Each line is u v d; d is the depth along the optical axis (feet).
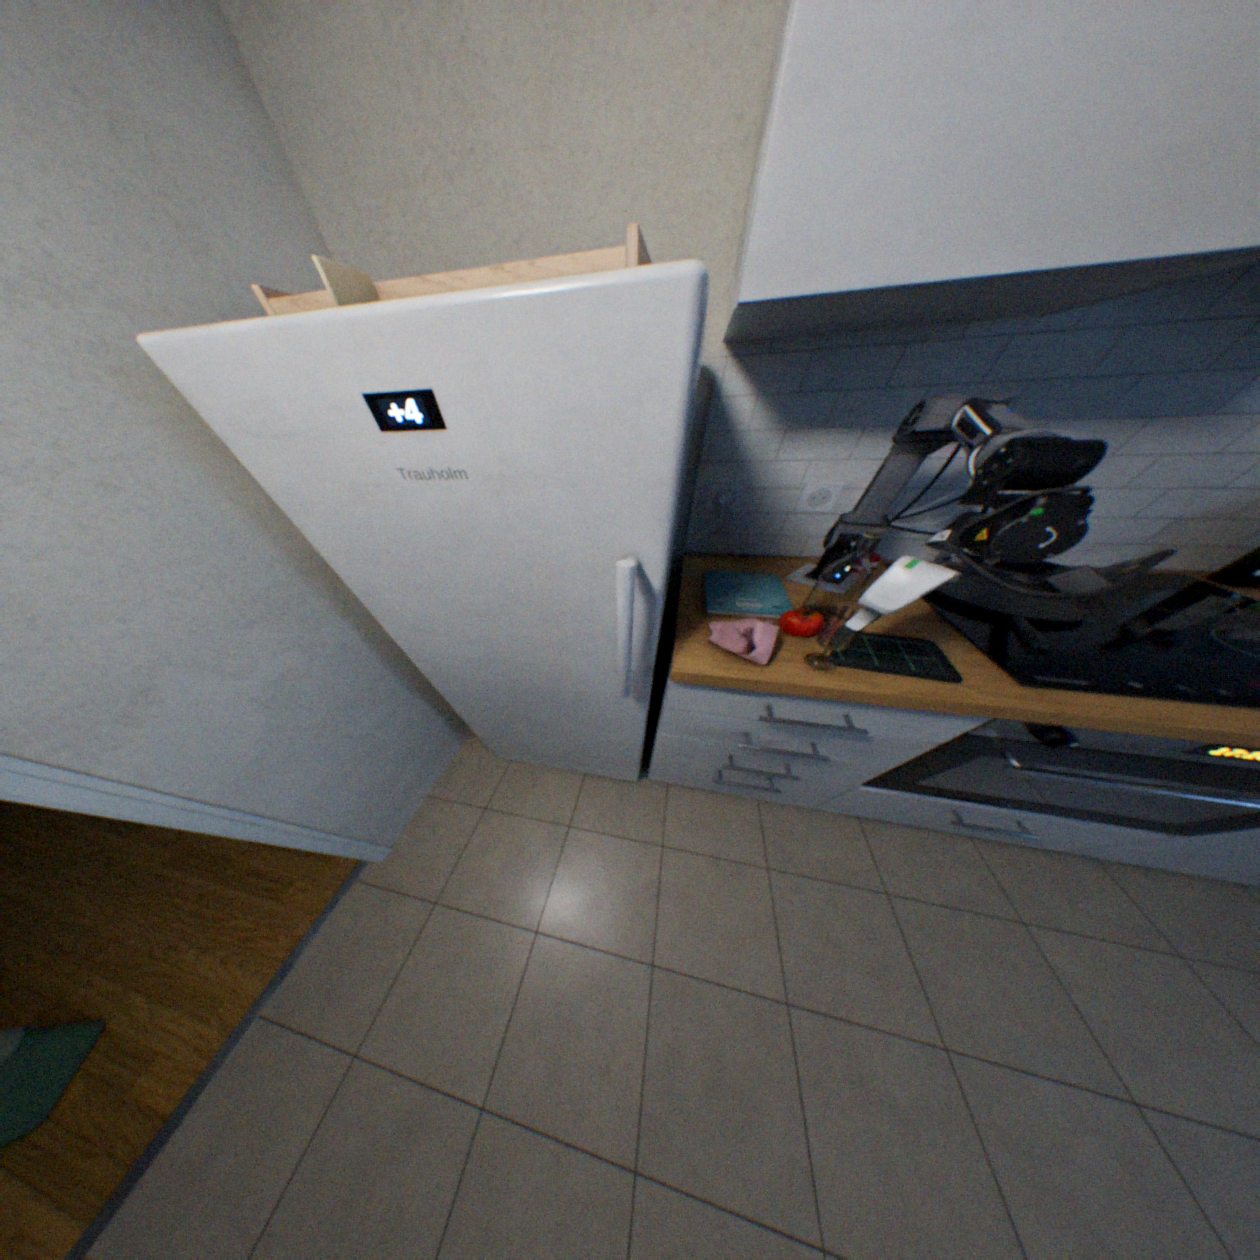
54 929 2.967
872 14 0.825
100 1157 2.023
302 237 1.932
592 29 1.384
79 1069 2.307
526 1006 2.463
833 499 2.571
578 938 2.766
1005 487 1.062
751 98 1.431
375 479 1.290
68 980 2.686
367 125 1.681
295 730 2.317
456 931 2.837
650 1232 1.771
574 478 1.129
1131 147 0.888
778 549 3.019
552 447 1.064
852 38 0.851
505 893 3.046
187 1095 2.193
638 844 3.339
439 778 4.041
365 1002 2.514
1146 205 0.945
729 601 2.276
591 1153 1.966
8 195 1.129
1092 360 1.794
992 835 2.896
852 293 1.204
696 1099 2.103
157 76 1.378
